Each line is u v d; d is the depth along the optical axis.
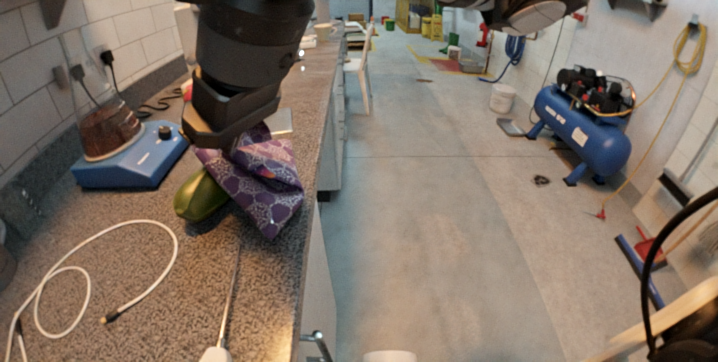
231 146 0.302
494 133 2.297
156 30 0.748
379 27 6.998
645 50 1.216
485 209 1.574
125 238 0.308
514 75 3.095
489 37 3.371
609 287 1.074
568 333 0.936
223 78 0.189
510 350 0.925
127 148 0.387
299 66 0.878
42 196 0.369
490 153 2.045
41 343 0.167
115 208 0.353
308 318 0.451
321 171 1.486
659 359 0.116
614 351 0.166
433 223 1.501
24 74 0.305
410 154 2.029
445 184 1.759
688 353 0.090
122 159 0.362
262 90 0.245
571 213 1.513
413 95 2.935
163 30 0.786
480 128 2.363
